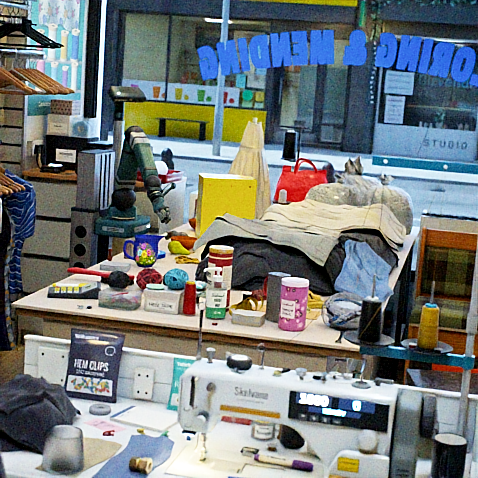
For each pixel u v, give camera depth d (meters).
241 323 3.205
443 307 5.113
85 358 2.597
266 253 3.743
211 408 2.161
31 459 2.191
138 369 2.606
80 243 4.917
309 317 3.361
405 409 2.068
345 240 4.201
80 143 5.754
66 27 5.978
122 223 4.874
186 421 2.178
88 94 6.365
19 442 2.221
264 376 2.148
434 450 2.232
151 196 4.494
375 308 2.411
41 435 2.233
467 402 2.442
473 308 2.372
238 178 4.718
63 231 5.563
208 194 4.673
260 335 3.099
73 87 6.177
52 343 2.667
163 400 2.620
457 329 4.949
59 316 3.255
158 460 2.231
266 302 3.288
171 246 4.308
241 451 2.316
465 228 5.615
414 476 2.115
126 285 3.561
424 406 2.078
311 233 4.146
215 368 2.180
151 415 2.495
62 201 5.539
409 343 2.419
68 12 5.983
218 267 3.239
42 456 2.212
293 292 3.150
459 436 2.266
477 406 2.422
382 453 2.090
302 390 2.110
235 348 3.153
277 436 2.422
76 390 2.602
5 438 2.241
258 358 3.141
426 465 2.322
